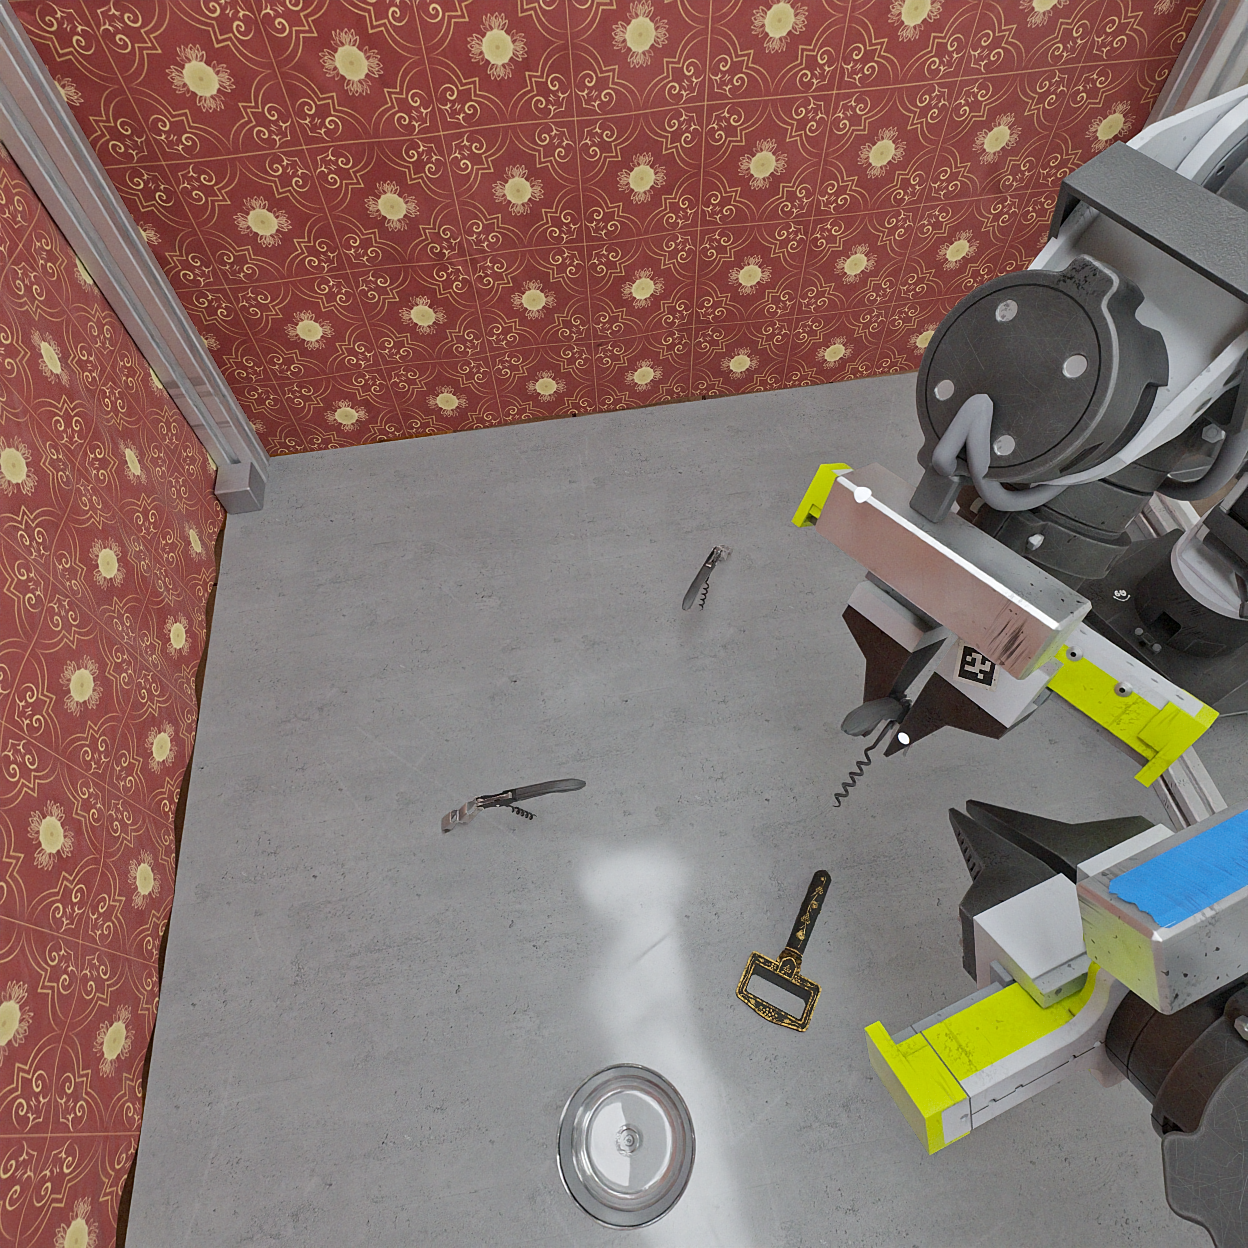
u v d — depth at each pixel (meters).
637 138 0.683
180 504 0.775
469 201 0.705
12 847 0.481
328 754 0.708
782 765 0.694
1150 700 0.297
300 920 0.633
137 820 0.620
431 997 0.601
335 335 0.793
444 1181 0.540
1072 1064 0.251
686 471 0.880
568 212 0.728
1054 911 0.271
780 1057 0.575
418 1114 0.561
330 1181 0.541
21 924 0.483
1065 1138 0.545
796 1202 0.530
